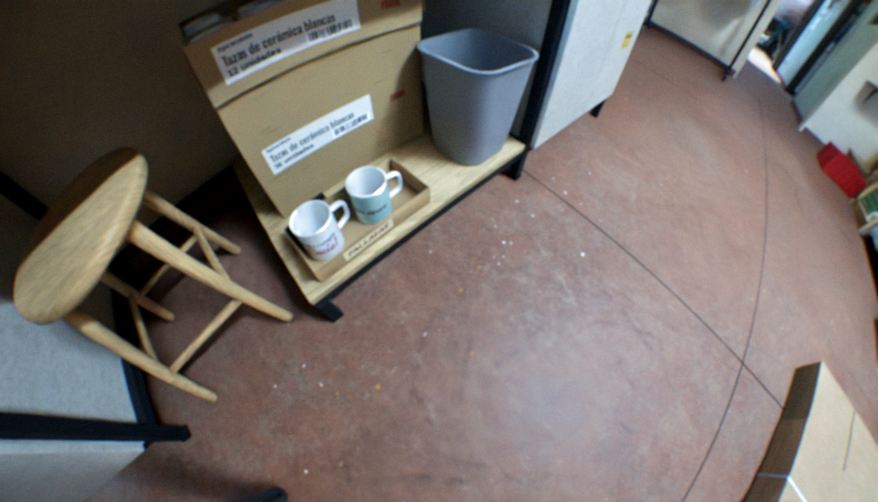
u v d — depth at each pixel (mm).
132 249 573
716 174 984
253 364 570
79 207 239
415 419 535
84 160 385
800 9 2983
